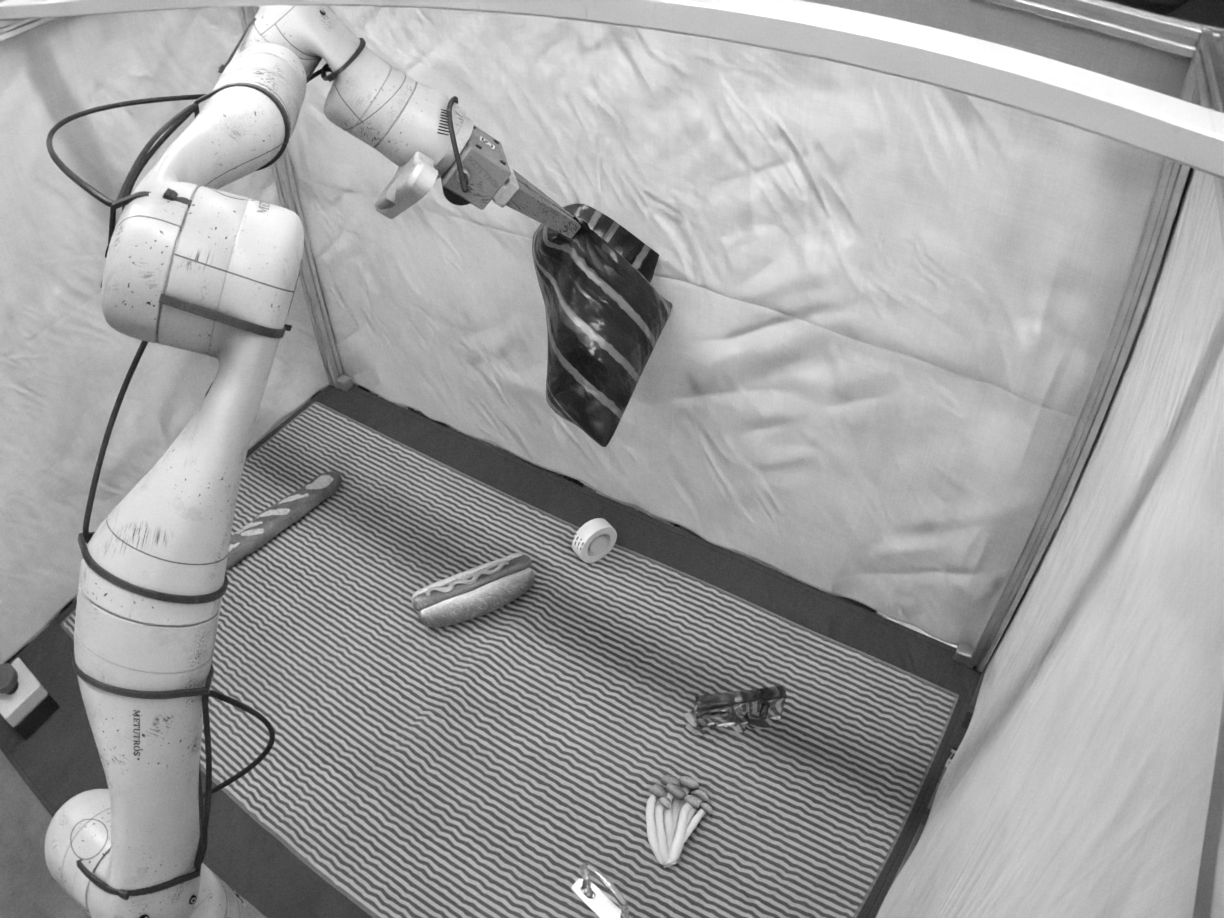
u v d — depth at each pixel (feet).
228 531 1.540
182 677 1.491
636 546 3.573
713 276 2.750
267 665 3.175
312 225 3.831
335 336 4.289
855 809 2.656
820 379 2.747
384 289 3.814
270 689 3.093
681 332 2.989
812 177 2.327
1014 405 2.372
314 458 4.047
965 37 0.984
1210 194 1.369
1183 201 1.677
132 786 1.461
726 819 2.668
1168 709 0.718
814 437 2.909
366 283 3.840
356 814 2.697
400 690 3.091
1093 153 1.794
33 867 5.105
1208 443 0.905
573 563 3.513
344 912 2.449
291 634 3.286
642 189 2.686
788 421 2.944
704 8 1.074
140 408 3.451
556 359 2.796
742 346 2.856
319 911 2.447
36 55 2.412
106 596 1.395
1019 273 2.132
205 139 1.558
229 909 1.907
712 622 3.269
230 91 1.682
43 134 2.568
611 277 2.670
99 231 2.966
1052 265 2.049
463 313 3.597
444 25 2.689
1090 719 1.039
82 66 2.596
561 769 2.838
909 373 2.543
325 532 3.690
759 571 3.444
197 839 1.658
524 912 2.457
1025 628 2.408
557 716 2.993
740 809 2.692
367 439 4.131
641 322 2.754
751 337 2.816
